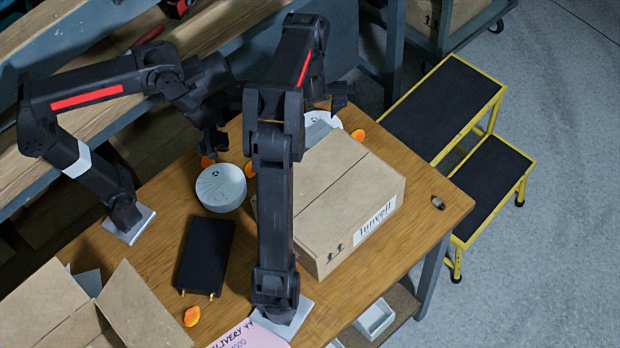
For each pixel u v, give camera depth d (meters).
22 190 1.147
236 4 1.287
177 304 1.131
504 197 1.780
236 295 1.137
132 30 1.331
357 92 2.359
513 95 2.318
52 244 1.851
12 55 0.951
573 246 1.947
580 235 1.968
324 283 1.143
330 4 1.862
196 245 1.173
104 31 1.083
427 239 1.183
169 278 1.162
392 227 1.202
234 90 1.031
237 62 1.726
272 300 1.046
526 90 2.330
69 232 1.874
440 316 1.847
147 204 1.258
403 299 1.699
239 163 1.304
